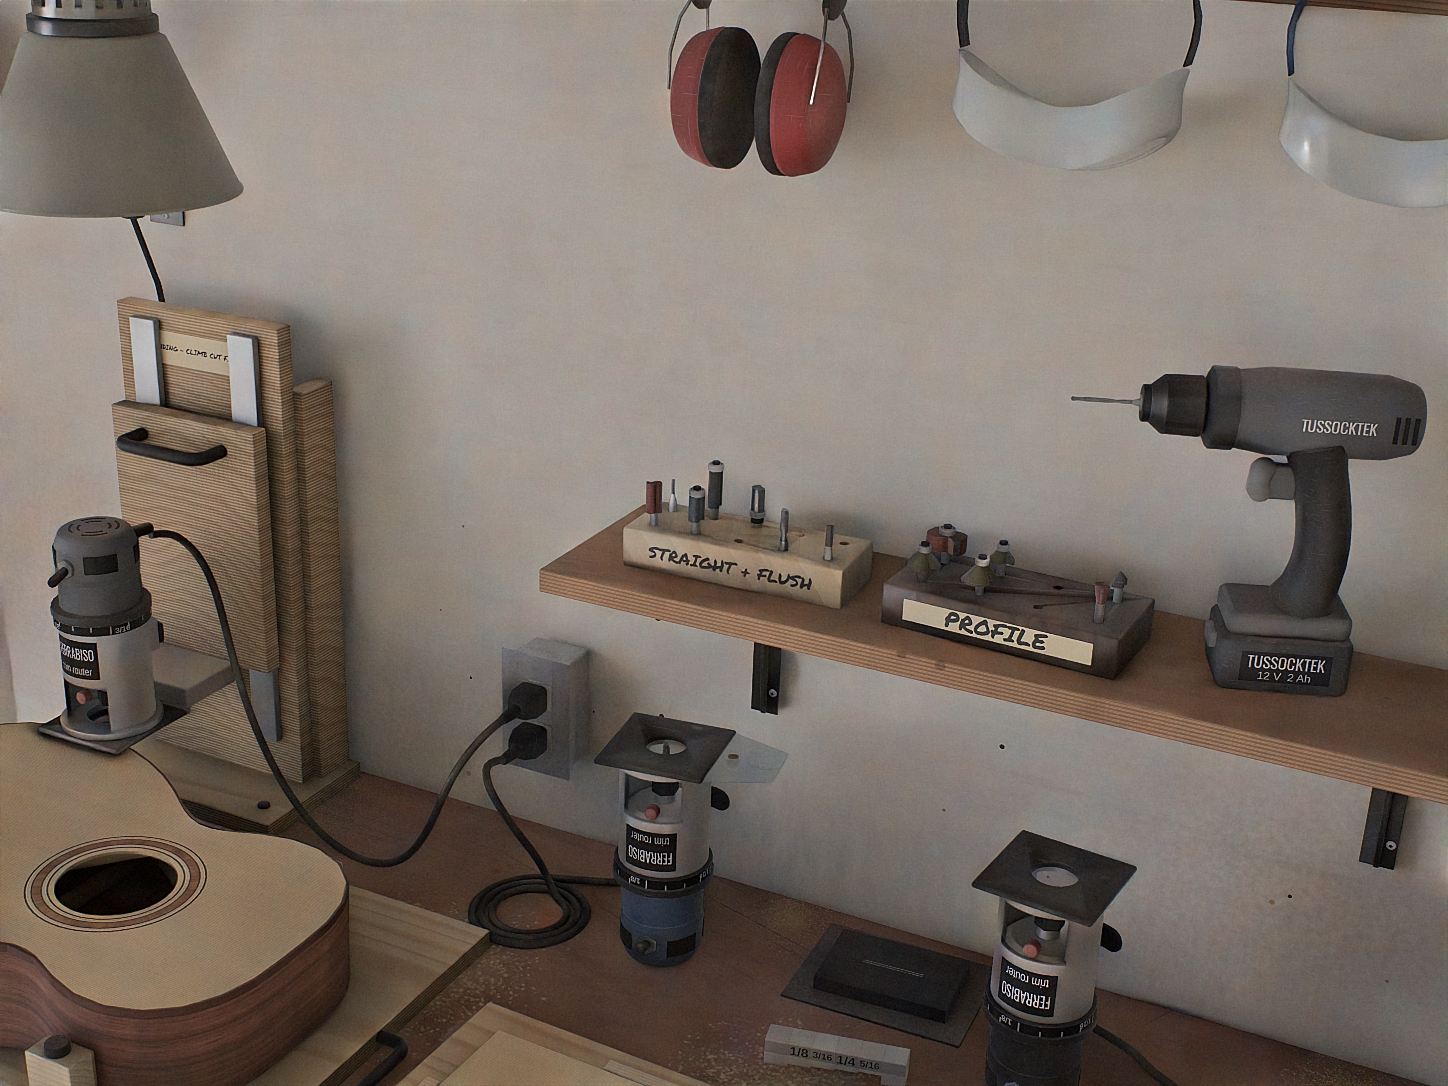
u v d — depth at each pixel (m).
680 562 1.391
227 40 1.598
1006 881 1.286
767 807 1.602
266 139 1.614
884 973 1.481
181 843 1.447
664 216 1.462
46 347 1.815
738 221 1.435
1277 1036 1.452
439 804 1.546
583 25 1.441
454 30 1.494
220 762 1.762
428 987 1.441
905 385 1.416
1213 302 1.290
